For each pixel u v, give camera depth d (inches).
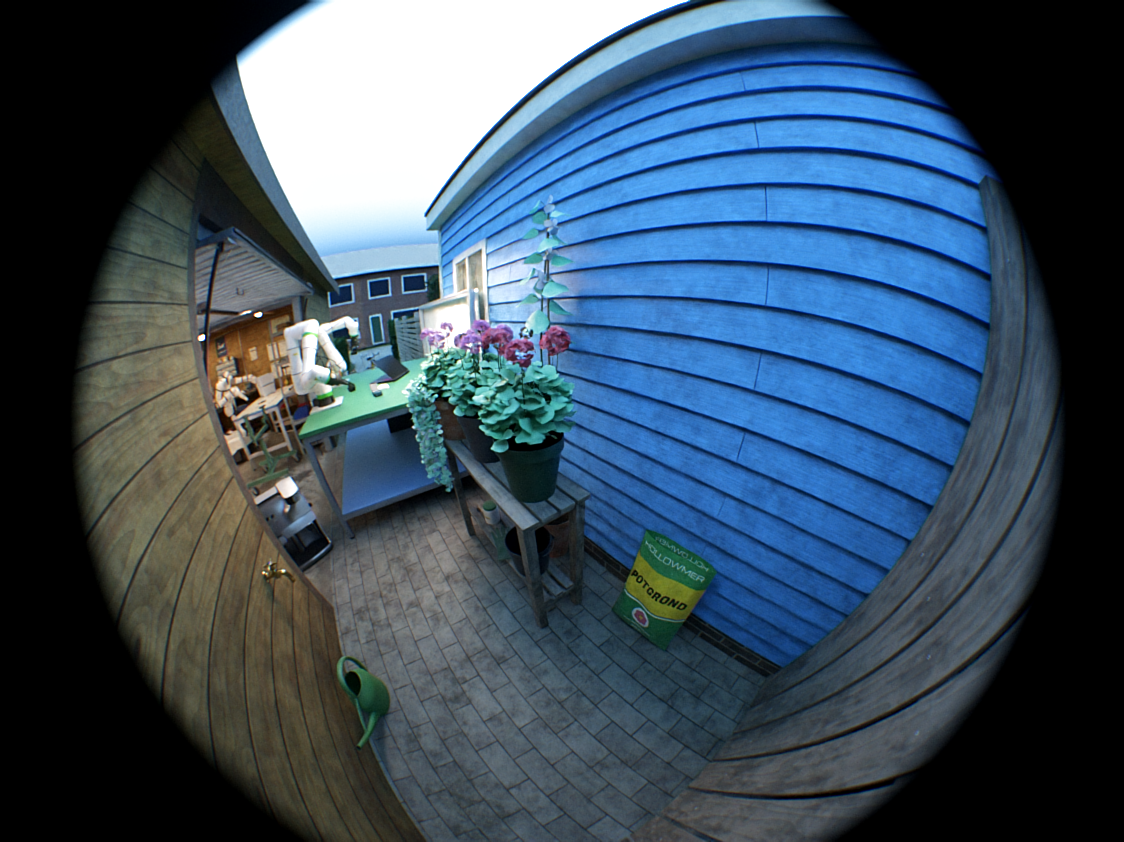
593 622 45.41
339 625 36.12
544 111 26.65
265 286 46.38
